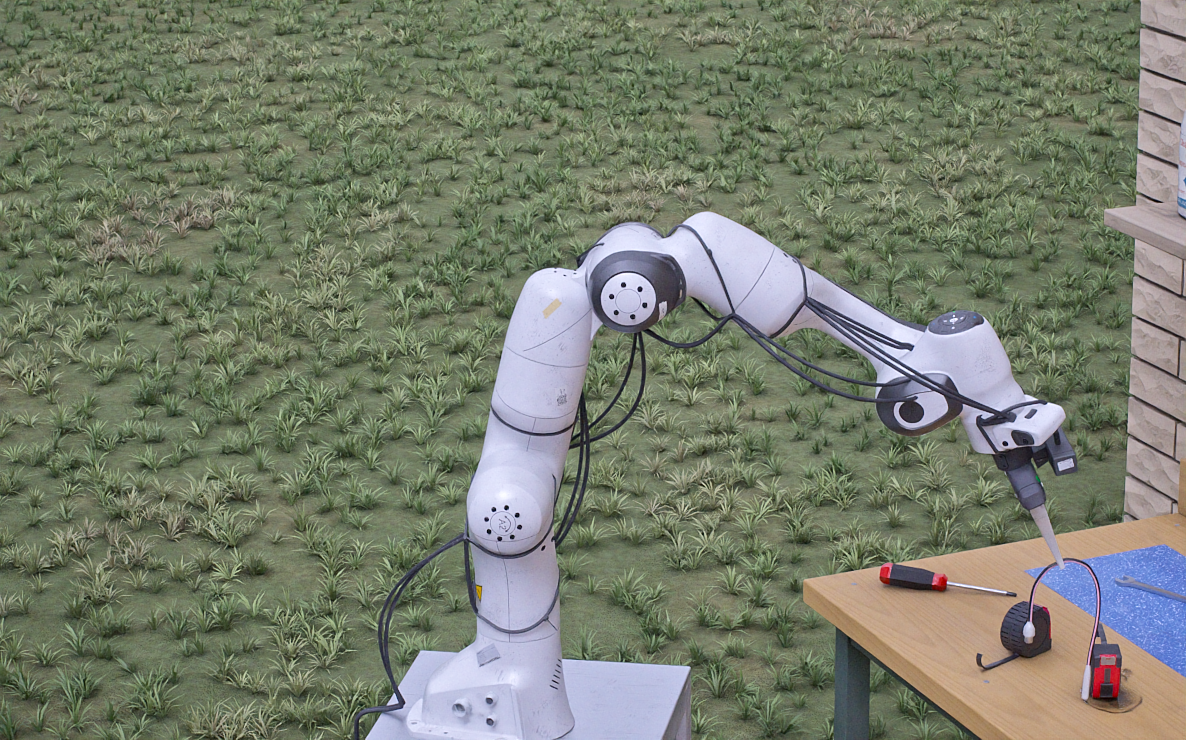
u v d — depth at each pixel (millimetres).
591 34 12951
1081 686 3893
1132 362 4642
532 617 3783
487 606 3791
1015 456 3707
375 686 6039
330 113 11352
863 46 12496
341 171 10494
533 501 3670
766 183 10254
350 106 11577
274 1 13847
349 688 6040
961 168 10365
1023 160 10503
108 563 6799
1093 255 9209
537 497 3680
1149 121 4501
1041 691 3881
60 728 5870
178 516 7014
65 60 12686
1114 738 3729
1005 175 10287
